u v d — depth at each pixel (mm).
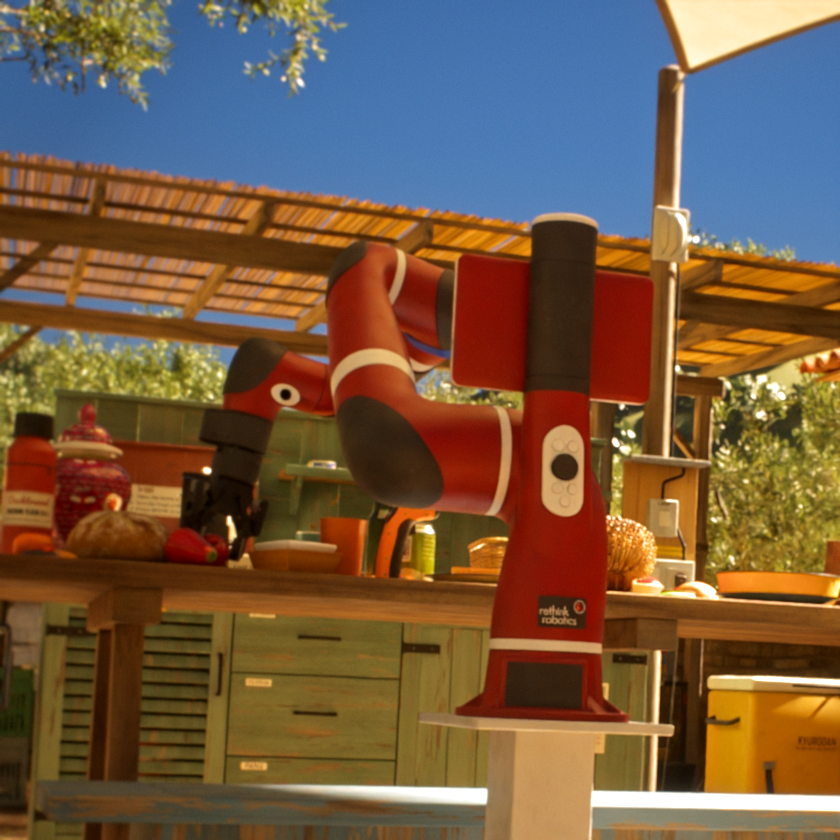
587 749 2065
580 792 2059
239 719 4884
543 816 2040
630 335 2175
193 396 24860
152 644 4820
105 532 2653
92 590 2689
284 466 5488
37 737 4802
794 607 2859
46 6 6373
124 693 2640
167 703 4830
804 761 5599
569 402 2085
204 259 7425
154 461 5297
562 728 1979
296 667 4944
